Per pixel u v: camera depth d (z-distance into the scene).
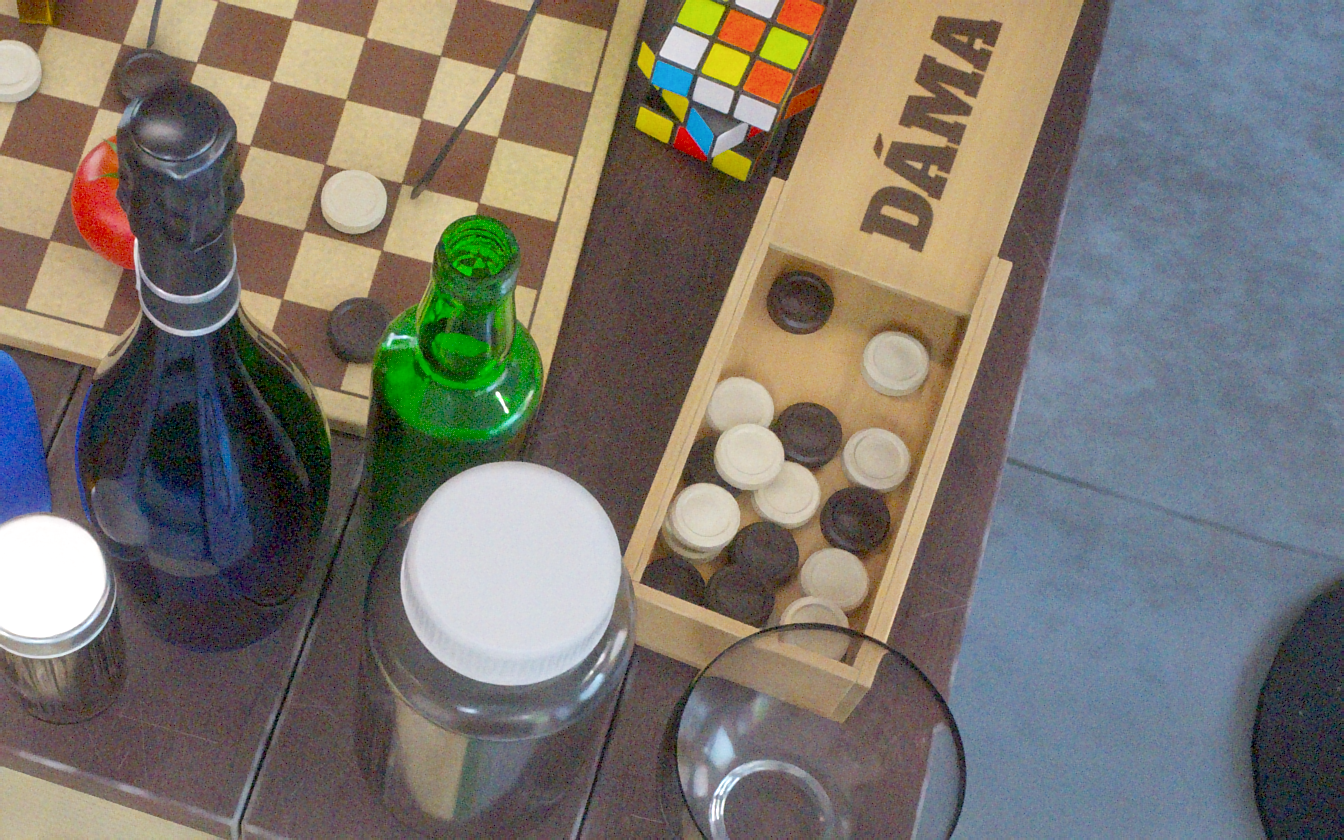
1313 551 1.705
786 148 0.950
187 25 0.946
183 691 0.849
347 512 0.880
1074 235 1.800
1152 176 1.824
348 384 0.886
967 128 0.906
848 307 0.916
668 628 0.836
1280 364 1.764
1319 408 1.751
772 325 0.911
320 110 0.933
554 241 0.914
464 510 0.667
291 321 0.896
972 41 0.921
